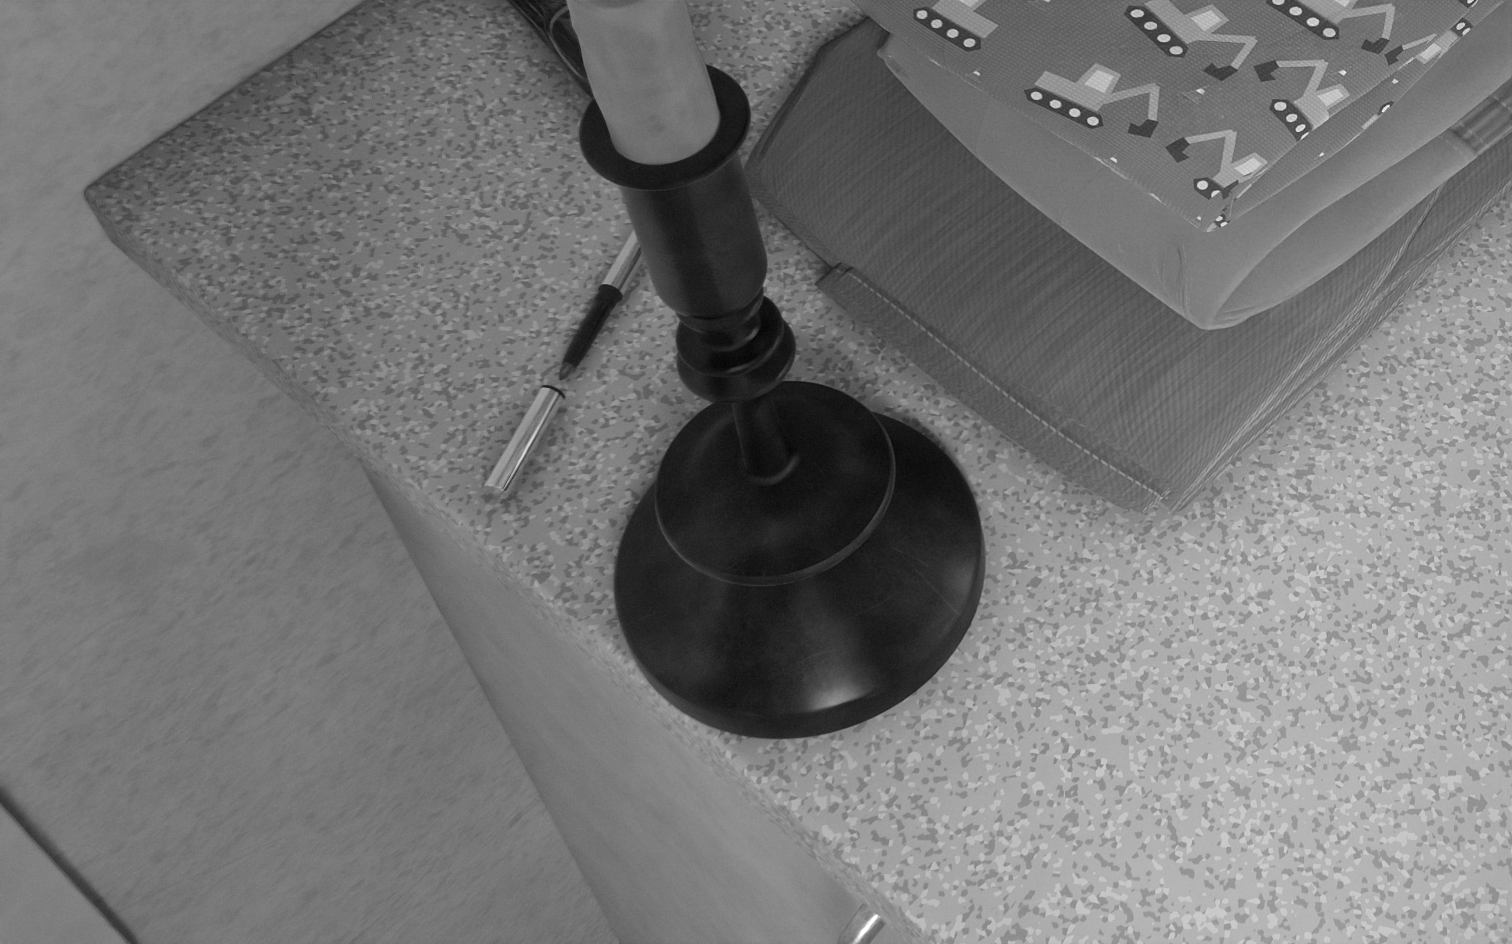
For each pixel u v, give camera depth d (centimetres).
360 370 94.1
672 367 94.4
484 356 94.6
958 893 81.3
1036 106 91.2
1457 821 83.1
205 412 111.6
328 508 121.4
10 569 107.1
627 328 95.5
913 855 82.1
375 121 102.0
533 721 130.4
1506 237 99.0
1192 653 87.0
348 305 96.0
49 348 102.7
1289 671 86.6
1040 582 88.7
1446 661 86.9
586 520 90.1
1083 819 83.0
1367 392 94.1
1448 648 87.3
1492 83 95.4
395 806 138.4
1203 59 92.5
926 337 93.6
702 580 84.6
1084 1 94.3
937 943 80.5
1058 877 81.7
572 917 160.0
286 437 116.6
